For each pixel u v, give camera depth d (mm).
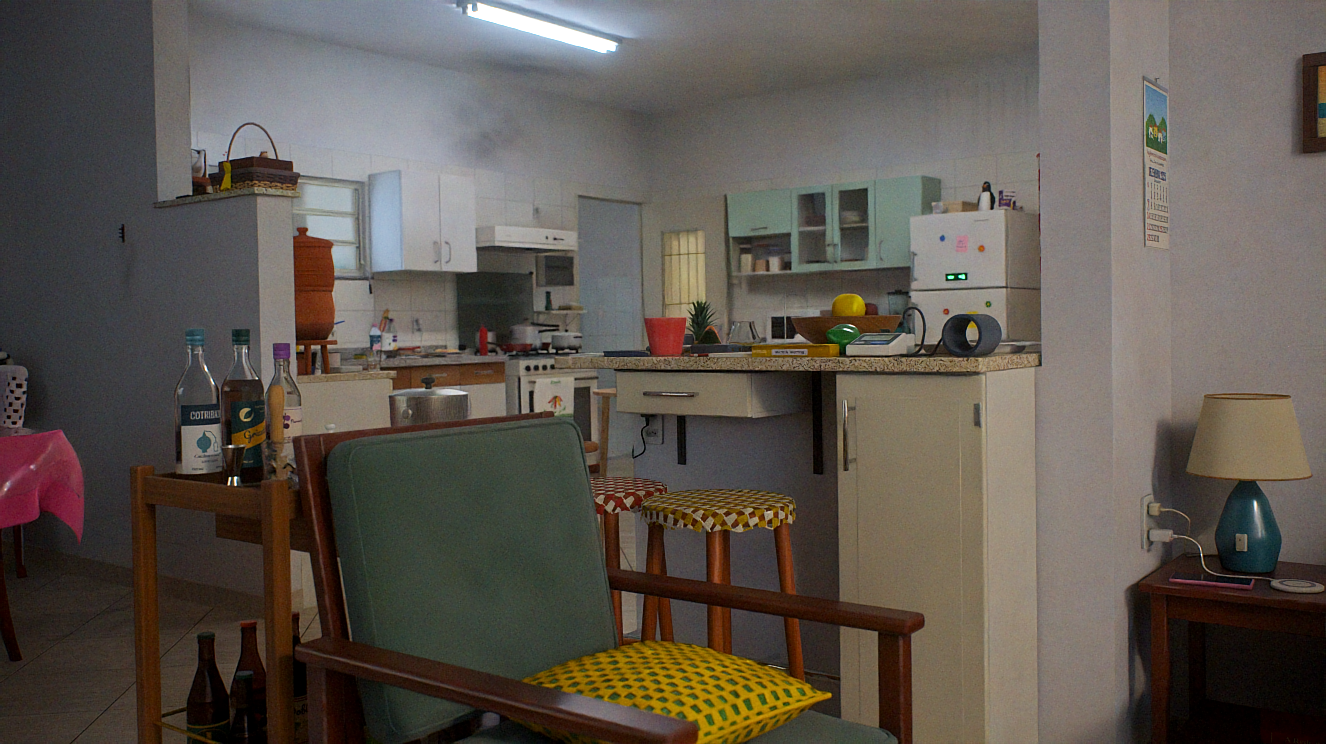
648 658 1785
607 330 10031
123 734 3091
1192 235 2784
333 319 4643
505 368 7624
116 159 4879
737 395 2662
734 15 6669
